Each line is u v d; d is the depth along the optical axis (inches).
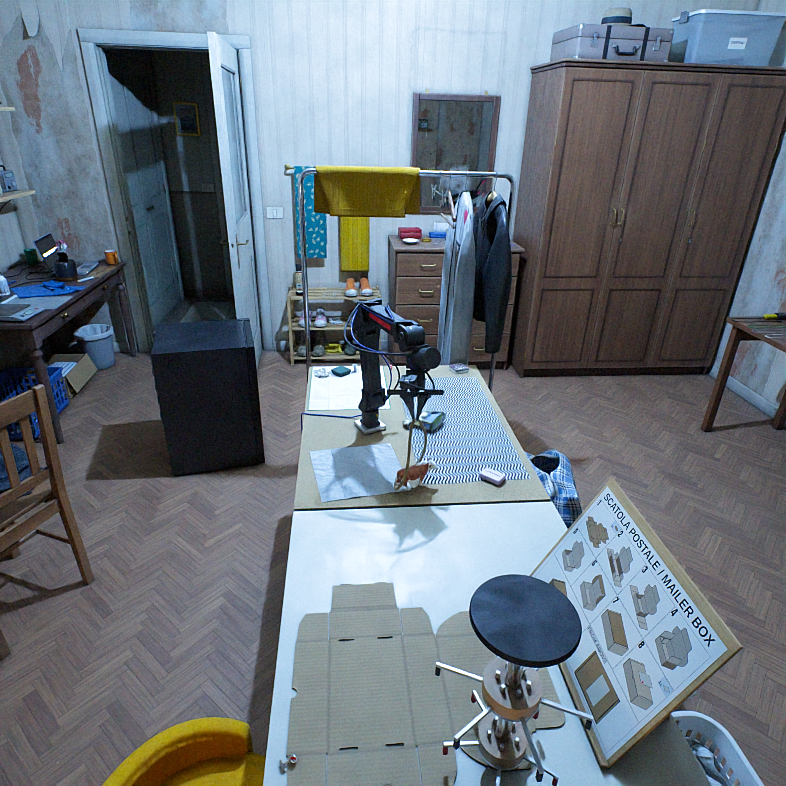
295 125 151.35
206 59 193.40
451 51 147.13
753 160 142.47
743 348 156.99
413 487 65.09
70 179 151.93
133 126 175.37
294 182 154.59
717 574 94.33
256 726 68.68
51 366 151.13
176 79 195.79
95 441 126.98
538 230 148.00
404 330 62.87
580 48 130.84
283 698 41.02
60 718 68.91
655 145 138.52
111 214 156.85
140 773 52.87
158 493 110.24
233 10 138.67
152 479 114.42
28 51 138.36
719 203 146.58
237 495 110.36
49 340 166.26
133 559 93.77
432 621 47.71
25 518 76.94
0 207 147.21
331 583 51.30
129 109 172.24
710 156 140.85
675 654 36.09
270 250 165.45
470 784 36.04
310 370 94.44
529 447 129.77
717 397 134.39
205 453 114.94
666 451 129.83
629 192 142.96
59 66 140.35
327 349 174.26
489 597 32.40
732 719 71.17
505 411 145.69
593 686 40.71
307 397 85.29
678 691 34.89
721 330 165.94
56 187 152.47
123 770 52.34
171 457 113.11
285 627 46.74
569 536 49.68
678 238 149.76
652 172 141.37
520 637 29.93
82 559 86.56
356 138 154.23
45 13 135.34
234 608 85.04
